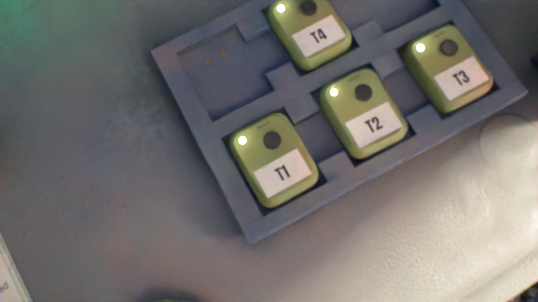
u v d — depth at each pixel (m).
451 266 0.427
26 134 0.479
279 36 0.467
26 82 0.494
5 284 0.441
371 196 0.446
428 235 0.435
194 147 0.467
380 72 0.453
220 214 0.449
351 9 0.482
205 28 0.473
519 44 0.476
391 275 0.428
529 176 0.443
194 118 0.451
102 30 0.504
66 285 0.440
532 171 0.444
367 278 0.428
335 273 0.431
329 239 0.438
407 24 0.463
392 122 0.428
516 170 0.445
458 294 0.421
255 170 0.424
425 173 0.449
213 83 0.469
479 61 0.439
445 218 0.438
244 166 0.427
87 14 0.510
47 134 0.478
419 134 0.436
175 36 0.497
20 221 0.457
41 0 0.518
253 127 0.434
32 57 0.501
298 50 0.450
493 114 0.460
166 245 0.445
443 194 0.443
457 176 0.447
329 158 0.435
